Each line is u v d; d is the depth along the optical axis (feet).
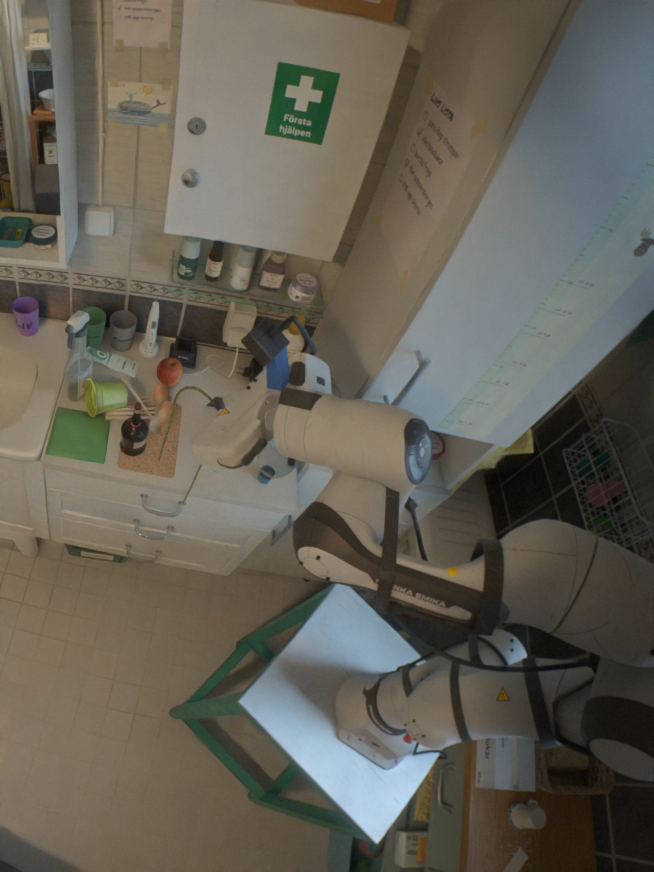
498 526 3.658
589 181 1.105
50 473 3.940
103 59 2.504
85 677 5.193
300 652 2.857
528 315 1.681
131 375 4.055
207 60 1.935
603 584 0.787
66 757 4.689
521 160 1.212
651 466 1.934
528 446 2.431
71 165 3.006
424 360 2.069
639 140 0.895
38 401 4.019
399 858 2.496
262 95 1.974
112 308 4.219
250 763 4.312
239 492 3.331
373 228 2.550
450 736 1.461
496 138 1.269
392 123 2.126
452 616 1.164
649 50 0.700
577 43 0.818
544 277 1.500
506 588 1.008
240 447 1.834
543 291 1.550
